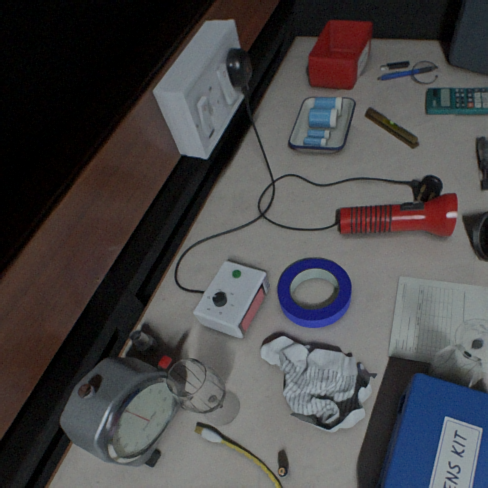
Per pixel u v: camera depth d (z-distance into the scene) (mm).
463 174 630
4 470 417
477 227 542
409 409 389
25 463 442
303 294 560
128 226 436
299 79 818
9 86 350
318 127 731
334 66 743
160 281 606
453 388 393
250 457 454
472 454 361
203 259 615
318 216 627
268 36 776
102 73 442
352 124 726
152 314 577
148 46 453
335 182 654
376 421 461
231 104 515
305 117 746
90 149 371
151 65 431
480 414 378
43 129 390
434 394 392
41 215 336
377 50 832
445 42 814
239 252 612
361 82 785
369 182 649
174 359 536
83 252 382
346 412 467
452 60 758
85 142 377
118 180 404
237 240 625
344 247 591
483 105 686
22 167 379
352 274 565
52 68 384
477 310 511
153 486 458
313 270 552
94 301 485
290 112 768
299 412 457
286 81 820
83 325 477
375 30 846
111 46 445
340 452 449
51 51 379
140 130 418
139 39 483
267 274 585
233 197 673
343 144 672
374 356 500
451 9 771
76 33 400
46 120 391
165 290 595
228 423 483
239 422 482
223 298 505
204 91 448
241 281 529
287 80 822
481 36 694
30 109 373
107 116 394
